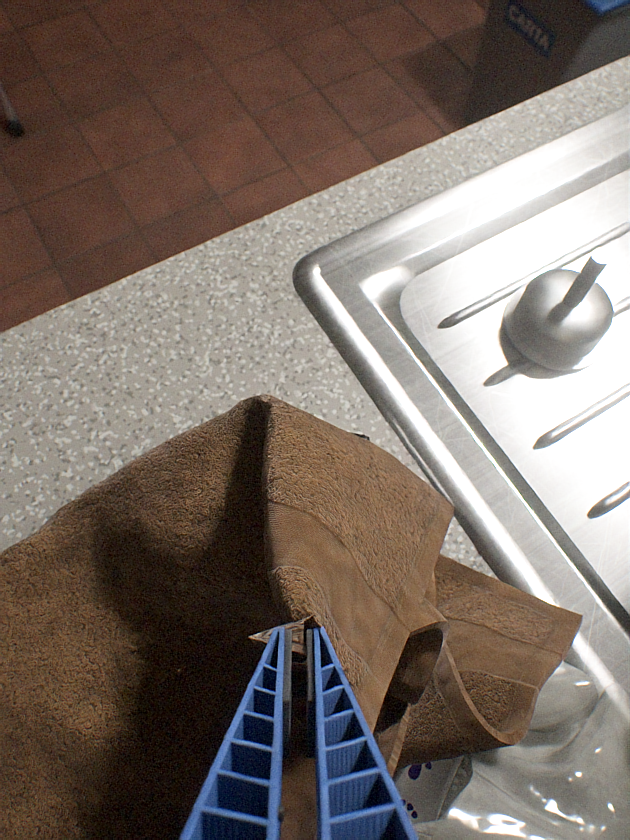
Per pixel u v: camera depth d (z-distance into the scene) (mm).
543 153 469
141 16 1909
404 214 440
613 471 371
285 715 165
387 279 418
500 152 474
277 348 395
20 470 356
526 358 399
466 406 385
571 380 397
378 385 382
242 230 435
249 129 1720
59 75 1788
